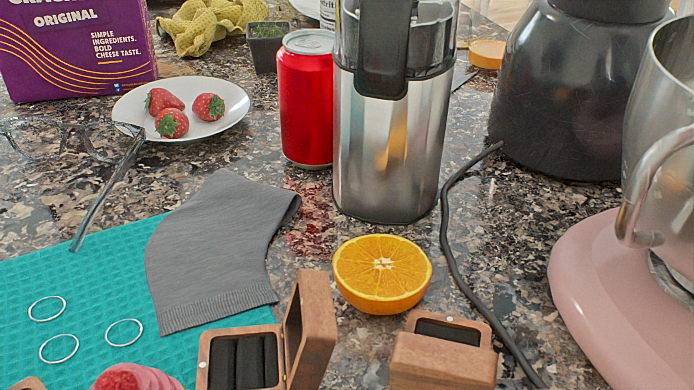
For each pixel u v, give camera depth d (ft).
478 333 1.287
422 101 1.445
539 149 1.803
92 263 1.528
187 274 1.488
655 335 1.217
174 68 2.479
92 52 2.142
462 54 2.645
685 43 1.332
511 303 1.441
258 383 1.167
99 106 2.208
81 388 1.229
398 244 1.456
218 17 2.680
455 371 1.005
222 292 1.442
